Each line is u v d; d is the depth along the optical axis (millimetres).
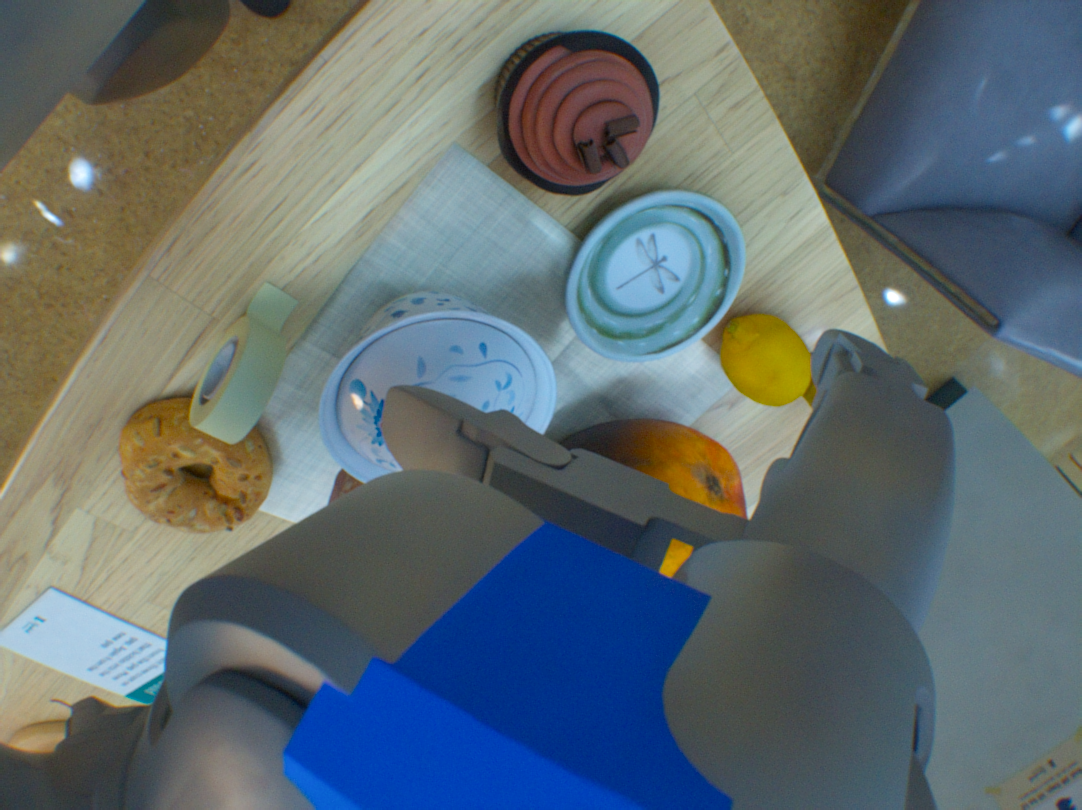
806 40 1132
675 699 63
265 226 264
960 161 834
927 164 847
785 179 318
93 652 418
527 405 277
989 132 798
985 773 1392
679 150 293
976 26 738
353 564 71
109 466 319
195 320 282
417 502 86
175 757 70
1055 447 2761
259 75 940
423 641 64
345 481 347
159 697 90
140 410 297
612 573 83
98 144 920
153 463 292
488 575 77
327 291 293
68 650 409
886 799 55
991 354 2019
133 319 272
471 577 75
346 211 271
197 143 978
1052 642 1442
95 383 286
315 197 263
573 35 213
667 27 252
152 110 918
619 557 87
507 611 72
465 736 56
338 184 262
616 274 320
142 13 316
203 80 916
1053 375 2275
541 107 215
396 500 86
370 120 248
